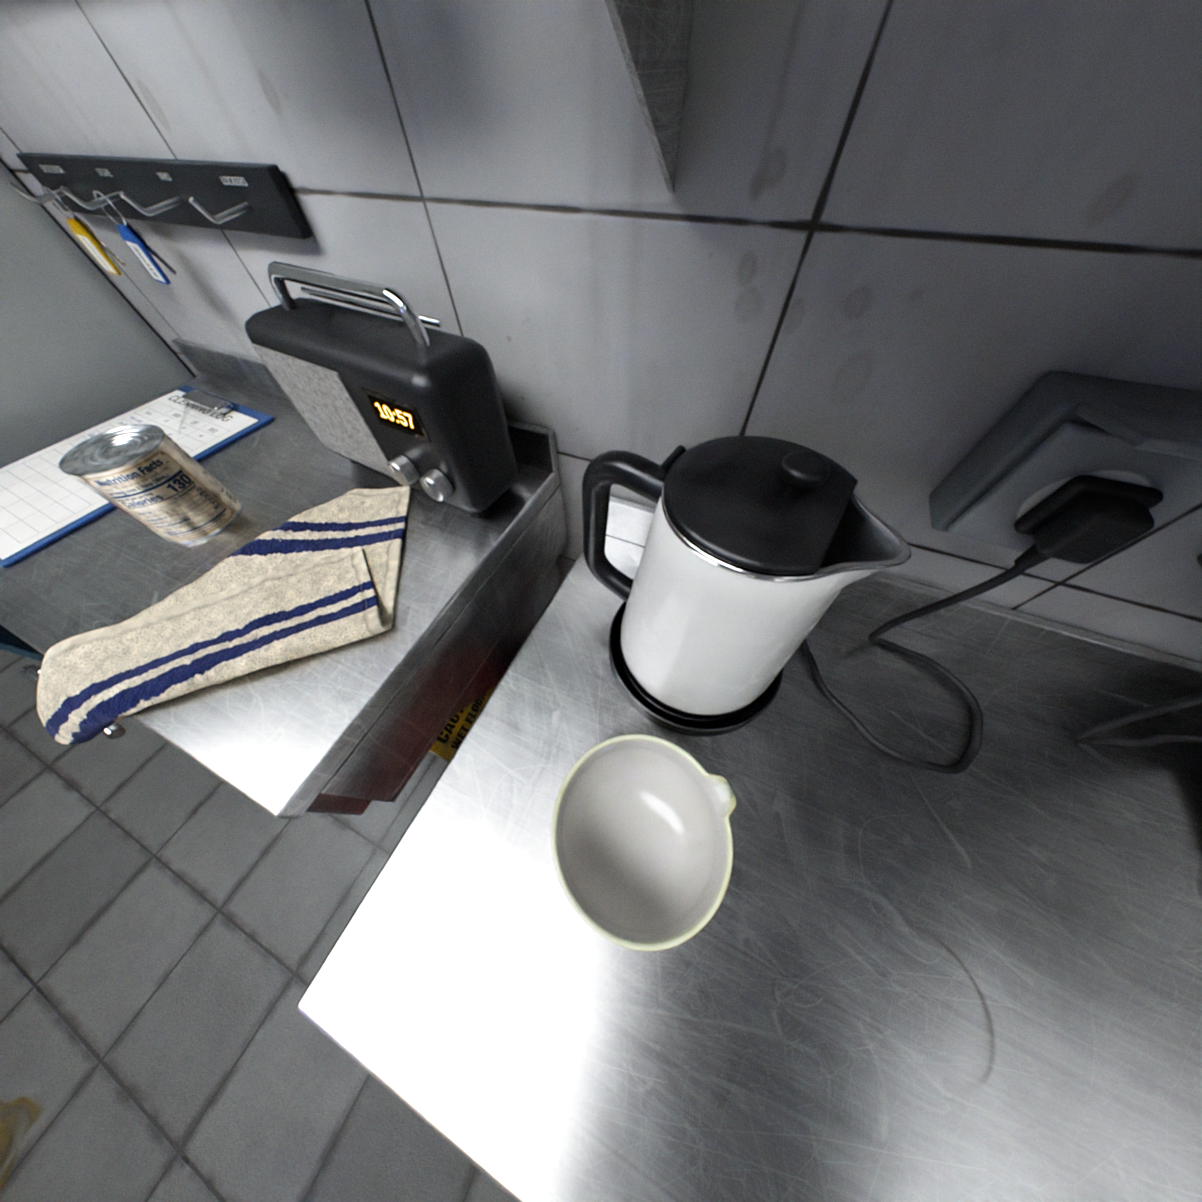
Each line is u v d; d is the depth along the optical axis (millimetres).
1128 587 289
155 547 383
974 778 315
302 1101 791
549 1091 224
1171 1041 229
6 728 1267
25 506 418
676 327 280
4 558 373
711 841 256
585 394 356
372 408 314
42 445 526
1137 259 177
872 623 403
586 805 289
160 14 263
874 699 355
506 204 265
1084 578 297
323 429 394
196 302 491
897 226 199
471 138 245
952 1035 233
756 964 253
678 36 169
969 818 298
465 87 227
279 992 886
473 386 295
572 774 249
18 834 1086
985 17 149
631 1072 227
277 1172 740
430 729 377
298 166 304
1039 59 151
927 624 380
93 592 351
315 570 345
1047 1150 208
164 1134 770
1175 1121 212
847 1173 205
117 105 328
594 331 307
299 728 273
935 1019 237
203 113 303
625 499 442
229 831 1078
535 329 327
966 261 199
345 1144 758
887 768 321
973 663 374
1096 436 192
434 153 259
